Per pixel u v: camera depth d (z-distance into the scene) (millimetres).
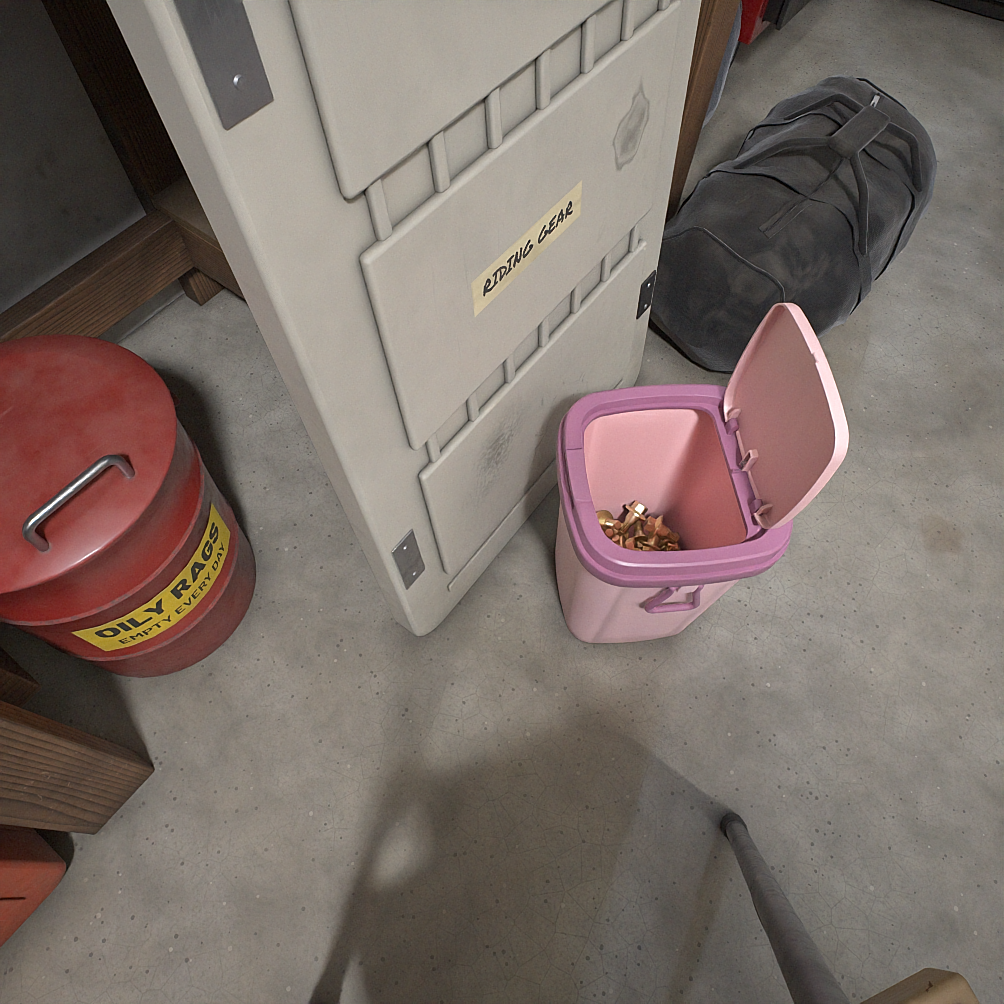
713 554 654
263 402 1087
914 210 1048
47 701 865
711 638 930
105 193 978
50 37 817
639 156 690
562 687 894
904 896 793
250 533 982
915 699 900
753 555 655
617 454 846
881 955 765
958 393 1139
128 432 641
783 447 638
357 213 432
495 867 795
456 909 774
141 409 655
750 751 864
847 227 963
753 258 971
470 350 609
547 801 830
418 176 460
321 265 429
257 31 323
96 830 792
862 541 1006
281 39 334
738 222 983
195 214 973
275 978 739
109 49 834
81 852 789
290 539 979
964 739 878
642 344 1030
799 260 964
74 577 610
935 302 1233
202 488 735
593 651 917
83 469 619
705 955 761
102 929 754
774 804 836
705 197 1018
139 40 305
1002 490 1054
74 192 941
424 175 465
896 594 968
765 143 1061
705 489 865
